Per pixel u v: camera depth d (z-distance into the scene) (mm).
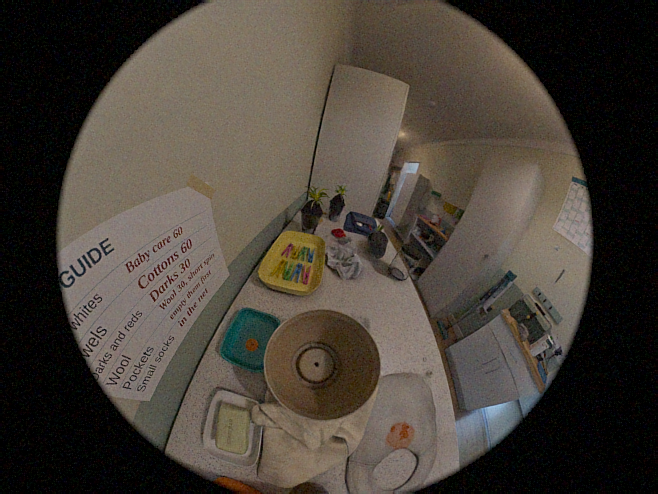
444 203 1713
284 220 601
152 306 68
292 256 418
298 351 199
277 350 155
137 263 55
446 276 1129
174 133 62
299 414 65
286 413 84
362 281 401
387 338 246
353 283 388
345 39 302
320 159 819
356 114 619
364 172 835
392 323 283
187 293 132
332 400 107
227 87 86
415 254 374
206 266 176
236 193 225
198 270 157
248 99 137
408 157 3013
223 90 84
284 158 399
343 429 72
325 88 495
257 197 314
